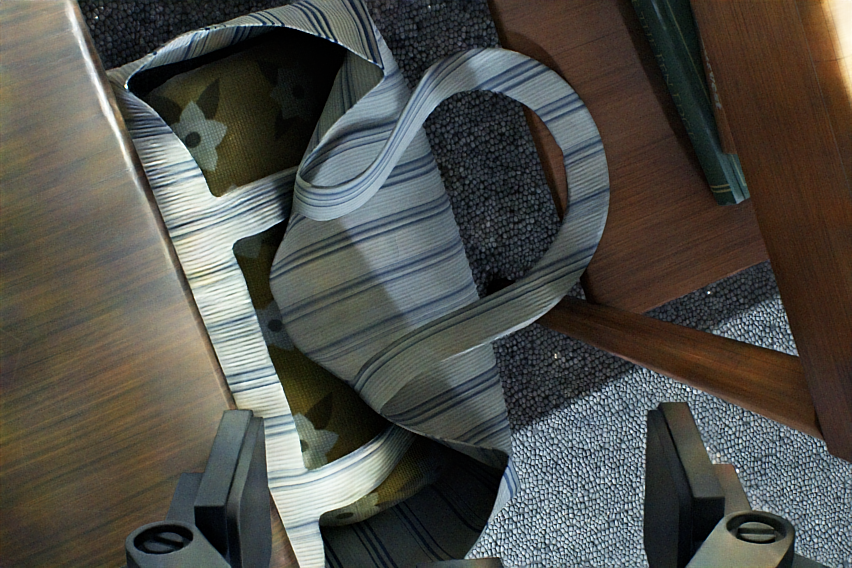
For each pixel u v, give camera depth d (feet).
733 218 2.990
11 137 1.417
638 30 2.887
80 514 1.476
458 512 3.060
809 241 1.859
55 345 1.451
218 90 2.758
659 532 0.846
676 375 2.493
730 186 2.880
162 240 1.471
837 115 1.548
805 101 1.734
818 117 1.719
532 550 3.616
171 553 0.736
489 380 3.074
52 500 1.467
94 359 1.463
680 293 2.977
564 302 3.041
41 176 1.429
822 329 1.919
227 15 3.267
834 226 1.783
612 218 2.917
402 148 2.727
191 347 1.488
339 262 2.881
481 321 2.827
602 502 3.653
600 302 2.931
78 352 1.458
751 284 3.698
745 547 0.731
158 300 1.473
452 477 3.258
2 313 1.434
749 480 3.759
